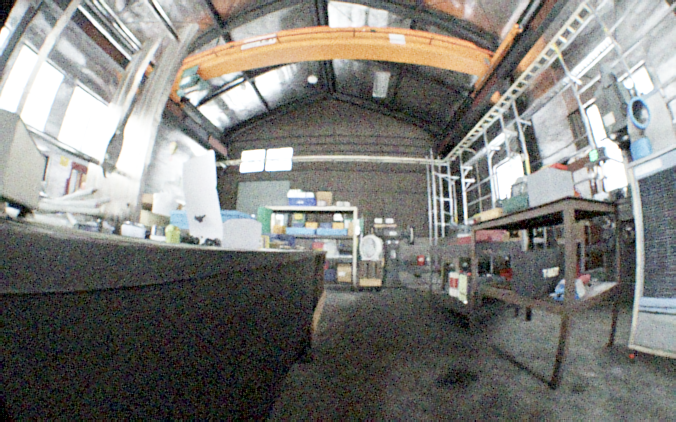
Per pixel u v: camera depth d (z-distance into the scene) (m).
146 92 0.396
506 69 4.179
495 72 4.733
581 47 1.935
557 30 2.415
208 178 0.429
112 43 2.352
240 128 10.627
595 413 0.241
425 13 5.031
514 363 0.860
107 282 0.080
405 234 4.136
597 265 1.974
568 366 0.605
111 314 0.084
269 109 10.519
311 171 10.500
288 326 0.661
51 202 0.084
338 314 2.195
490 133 6.303
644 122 0.301
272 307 0.507
